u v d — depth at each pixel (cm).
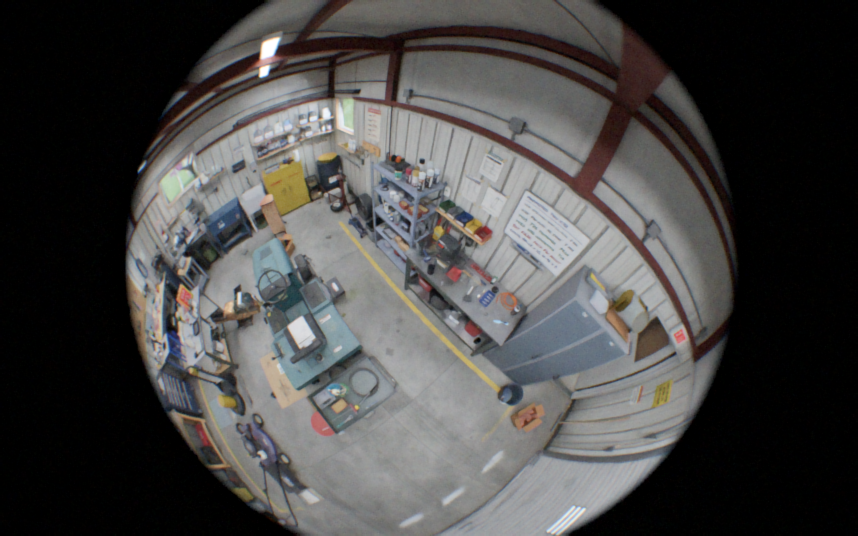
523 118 109.2
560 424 173.6
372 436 156.7
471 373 227.9
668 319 66.2
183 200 122.4
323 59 182.9
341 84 232.8
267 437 99.0
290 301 187.7
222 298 202.1
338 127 317.7
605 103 56.9
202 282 186.3
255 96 146.3
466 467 139.7
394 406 187.7
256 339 189.8
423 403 195.6
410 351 236.7
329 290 240.9
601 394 149.8
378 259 319.0
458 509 86.6
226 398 93.4
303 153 324.5
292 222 339.1
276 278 165.0
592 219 109.4
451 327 246.3
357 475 113.1
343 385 127.9
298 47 61.4
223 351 142.0
